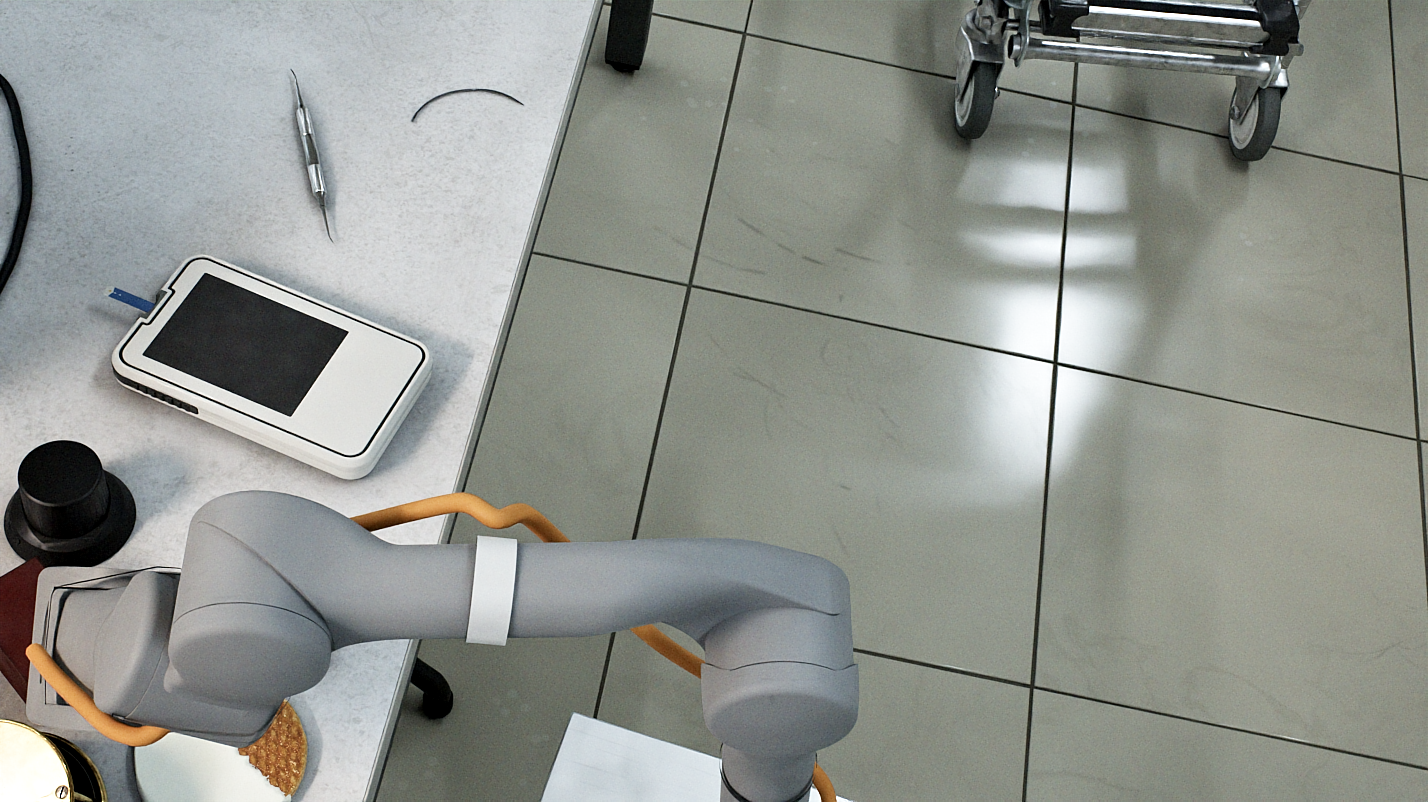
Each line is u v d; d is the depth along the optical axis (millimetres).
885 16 2745
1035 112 2675
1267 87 2585
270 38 1521
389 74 1516
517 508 846
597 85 2592
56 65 1475
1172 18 2411
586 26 1576
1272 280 2555
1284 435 2409
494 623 809
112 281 1367
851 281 2457
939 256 2501
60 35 1493
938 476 2302
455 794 1992
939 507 2277
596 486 2229
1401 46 2857
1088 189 2605
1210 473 2359
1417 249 2624
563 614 809
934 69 2696
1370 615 2272
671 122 2572
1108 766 2112
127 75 1479
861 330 2413
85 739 1172
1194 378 2441
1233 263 2563
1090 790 2092
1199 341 2478
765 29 2697
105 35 1499
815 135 2594
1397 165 2712
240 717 860
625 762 1322
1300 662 2222
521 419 2268
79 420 1299
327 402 1302
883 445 2317
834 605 857
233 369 1308
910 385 2374
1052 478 2323
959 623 2190
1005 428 2356
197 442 1301
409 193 1450
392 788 1987
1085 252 2539
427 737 2024
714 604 835
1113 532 2290
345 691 1213
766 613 847
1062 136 2656
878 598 2194
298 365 1317
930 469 2306
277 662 799
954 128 2637
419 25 1551
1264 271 2563
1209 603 2252
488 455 2233
